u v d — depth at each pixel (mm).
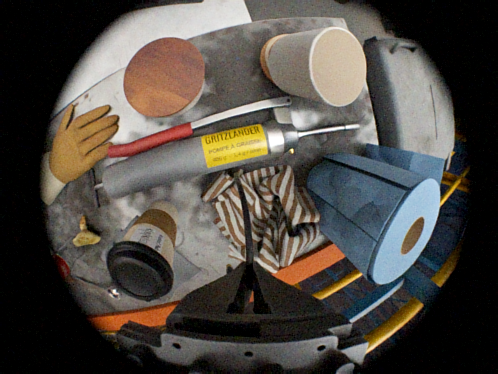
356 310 295
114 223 291
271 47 247
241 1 260
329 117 328
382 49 305
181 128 256
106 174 221
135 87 179
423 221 197
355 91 217
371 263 190
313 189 330
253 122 302
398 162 283
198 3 244
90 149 228
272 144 260
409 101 338
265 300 65
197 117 280
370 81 393
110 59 237
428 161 223
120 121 248
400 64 305
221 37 245
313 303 59
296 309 56
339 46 173
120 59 244
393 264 200
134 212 297
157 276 157
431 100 341
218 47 251
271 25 254
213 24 268
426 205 185
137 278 155
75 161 209
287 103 284
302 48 178
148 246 165
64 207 251
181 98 199
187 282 364
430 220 202
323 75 188
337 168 298
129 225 297
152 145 253
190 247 341
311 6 961
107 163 260
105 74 245
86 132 218
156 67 179
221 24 271
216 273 372
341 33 163
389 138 421
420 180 169
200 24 262
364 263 201
